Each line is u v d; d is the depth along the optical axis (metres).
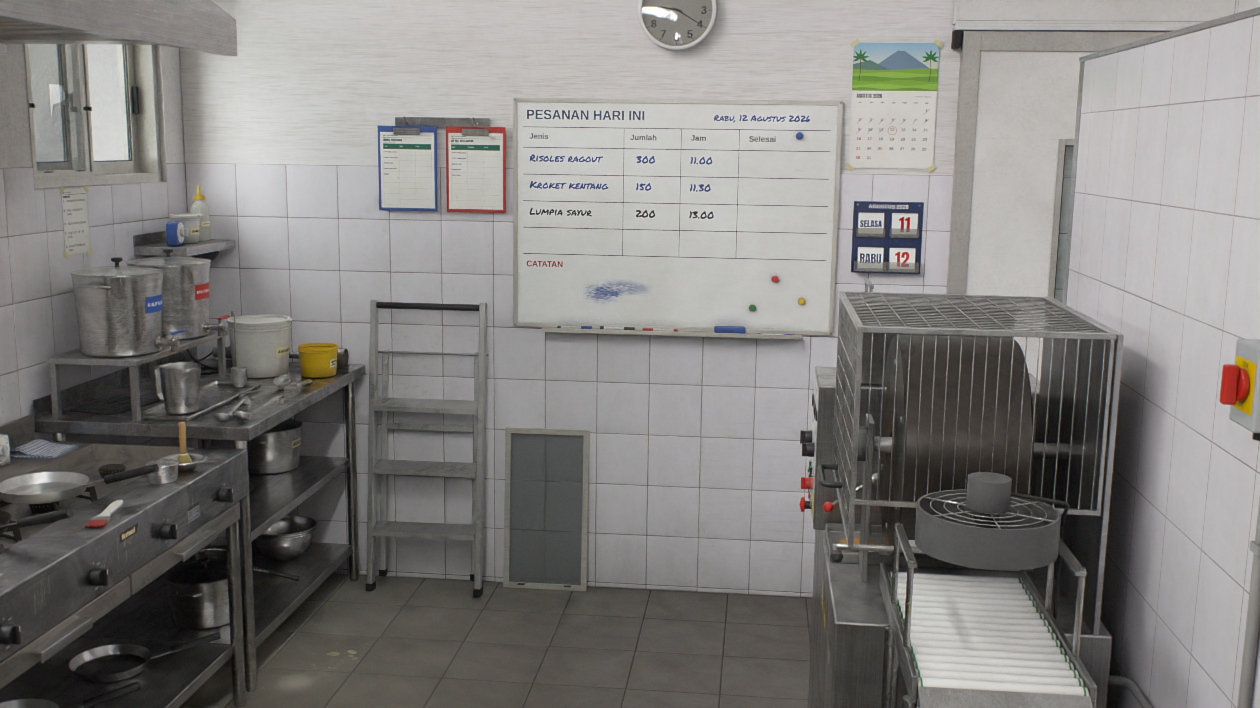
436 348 4.735
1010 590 2.575
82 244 4.018
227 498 3.486
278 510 4.077
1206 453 2.211
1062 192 4.339
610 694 3.885
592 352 4.673
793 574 4.739
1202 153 2.279
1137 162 2.672
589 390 4.700
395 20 4.543
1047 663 2.210
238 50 4.623
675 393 4.667
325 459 4.737
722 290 4.567
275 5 4.580
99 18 2.744
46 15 2.542
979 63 4.290
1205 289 2.242
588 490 4.747
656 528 4.765
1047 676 2.171
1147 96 2.617
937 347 2.662
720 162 4.489
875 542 3.067
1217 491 2.153
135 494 3.187
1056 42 4.252
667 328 4.610
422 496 4.844
